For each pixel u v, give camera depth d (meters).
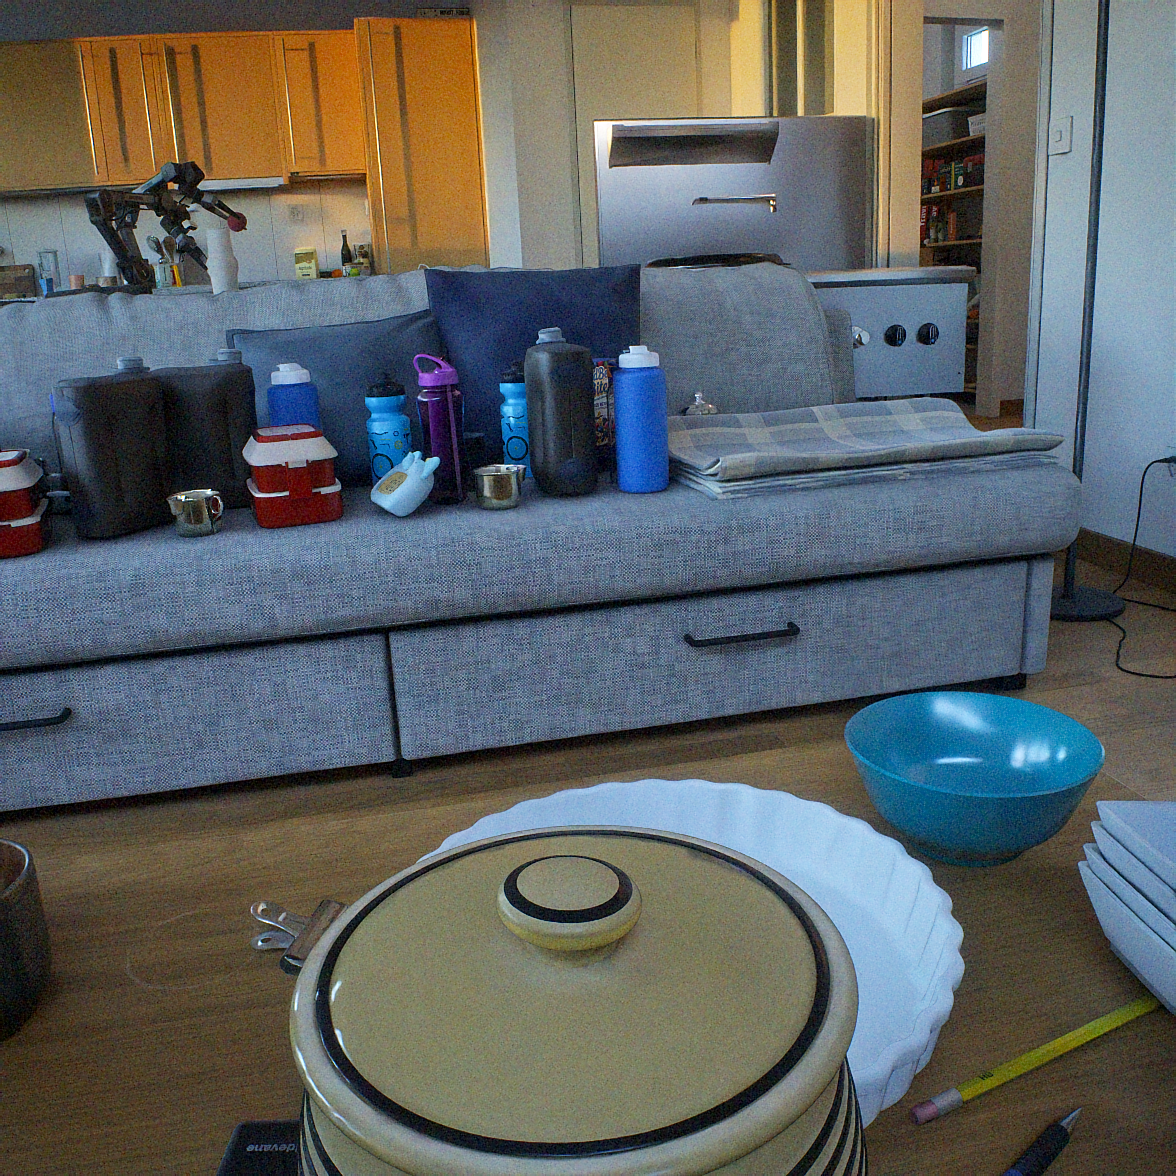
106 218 3.532
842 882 0.570
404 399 1.729
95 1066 0.465
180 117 5.561
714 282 2.285
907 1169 0.390
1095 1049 0.445
